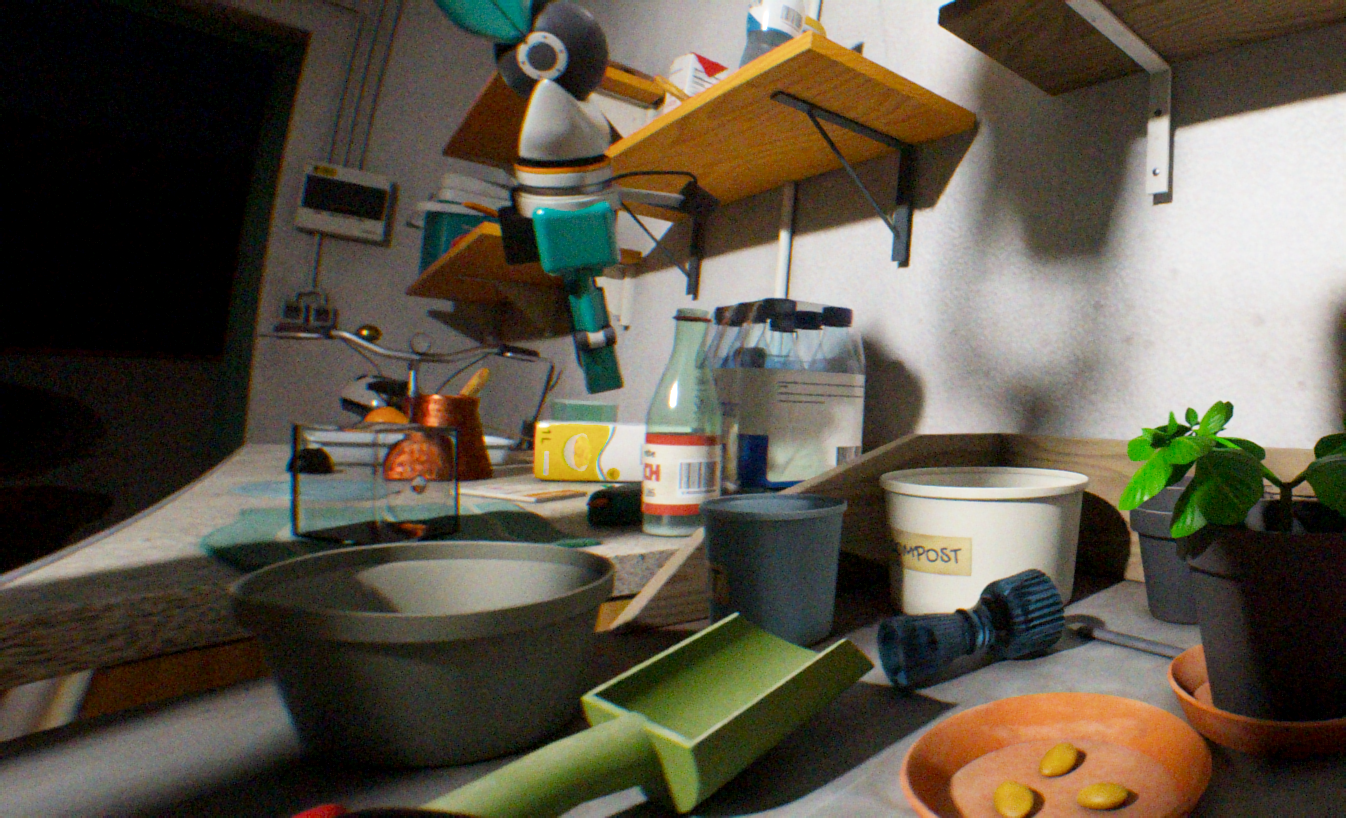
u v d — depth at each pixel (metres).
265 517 0.318
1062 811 0.226
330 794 0.154
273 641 0.159
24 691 0.326
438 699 0.184
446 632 0.184
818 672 0.242
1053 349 0.692
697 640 0.254
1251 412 0.578
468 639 0.191
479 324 1.834
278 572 0.189
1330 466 0.273
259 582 0.179
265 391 1.410
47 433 1.876
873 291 0.846
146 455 1.996
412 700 0.177
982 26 0.567
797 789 0.229
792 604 0.369
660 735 0.191
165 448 2.029
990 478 0.590
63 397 1.893
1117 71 0.648
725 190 0.985
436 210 1.508
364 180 1.616
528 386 1.661
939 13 0.564
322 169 1.501
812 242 0.930
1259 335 0.580
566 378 1.463
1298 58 0.581
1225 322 0.597
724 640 0.267
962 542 0.441
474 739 0.195
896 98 0.686
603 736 0.183
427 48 1.797
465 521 0.421
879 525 0.534
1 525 1.717
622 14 1.525
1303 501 0.382
